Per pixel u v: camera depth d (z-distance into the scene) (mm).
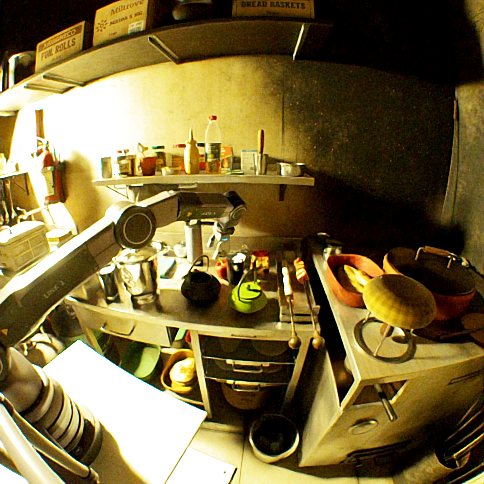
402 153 990
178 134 1109
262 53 901
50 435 223
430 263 659
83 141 1169
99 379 527
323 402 632
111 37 684
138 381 546
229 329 733
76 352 605
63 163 1235
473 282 529
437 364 387
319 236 1137
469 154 791
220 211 536
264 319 763
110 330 843
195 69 973
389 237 1167
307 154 1074
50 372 504
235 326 732
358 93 919
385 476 602
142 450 357
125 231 355
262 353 835
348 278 758
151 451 359
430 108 865
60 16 837
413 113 899
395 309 398
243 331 729
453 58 708
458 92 765
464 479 341
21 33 863
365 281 733
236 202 569
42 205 1376
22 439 66
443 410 486
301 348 760
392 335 514
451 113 843
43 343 788
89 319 841
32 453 60
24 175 1299
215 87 1001
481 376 409
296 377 828
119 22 653
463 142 821
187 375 1108
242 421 1045
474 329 439
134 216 361
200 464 784
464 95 726
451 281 545
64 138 1171
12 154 1250
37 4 770
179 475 716
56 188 1194
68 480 158
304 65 908
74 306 846
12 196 1392
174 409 476
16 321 233
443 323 512
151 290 817
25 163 1266
